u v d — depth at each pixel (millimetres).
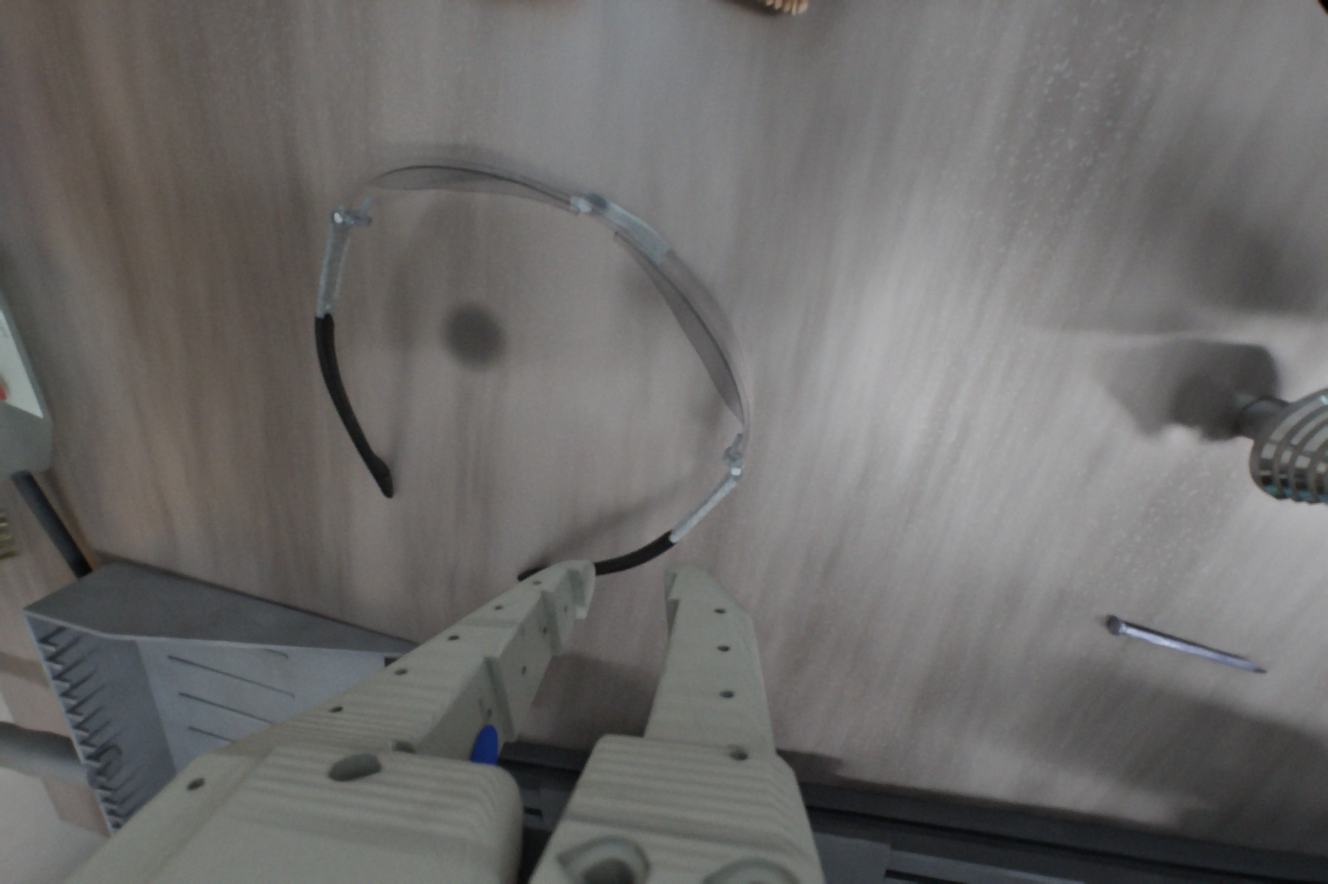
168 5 198
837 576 227
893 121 164
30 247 252
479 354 224
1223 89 146
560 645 107
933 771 254
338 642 291
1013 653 222
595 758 51
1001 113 158
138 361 264
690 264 193
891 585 223
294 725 72
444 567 272
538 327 214
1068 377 180
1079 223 164
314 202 214
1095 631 211
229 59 200
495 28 178
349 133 201
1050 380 182
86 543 327
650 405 216
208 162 217
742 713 70
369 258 218
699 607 94
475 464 244
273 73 199
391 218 210
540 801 269
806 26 160
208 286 239
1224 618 199
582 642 271
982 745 243
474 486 249
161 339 256
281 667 325
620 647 266
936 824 250
